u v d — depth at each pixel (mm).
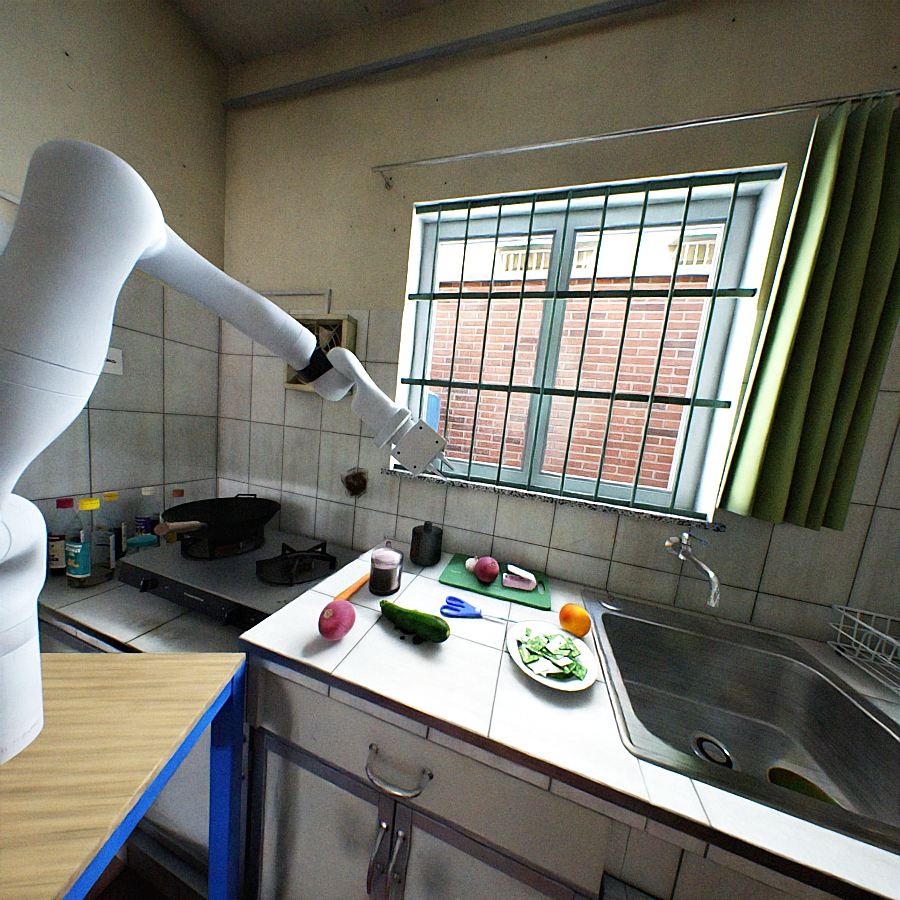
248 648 566
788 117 735
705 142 785
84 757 357
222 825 533
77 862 278
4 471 300
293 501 1269
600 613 792
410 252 1046
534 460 1073
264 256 1220
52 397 313
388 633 629
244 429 1315
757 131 754
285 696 570
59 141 281
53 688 433
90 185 293
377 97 1030
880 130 633
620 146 840
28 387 297
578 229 986
